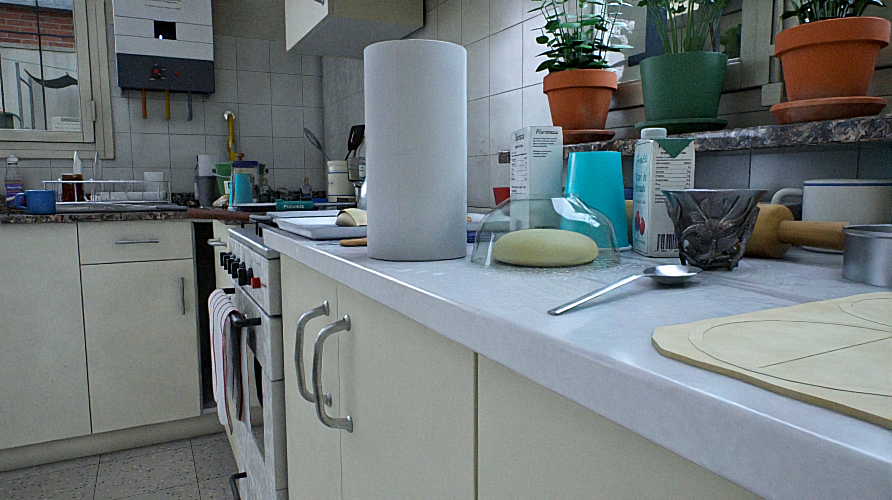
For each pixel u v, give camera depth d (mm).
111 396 2113
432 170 598
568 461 346
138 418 2159
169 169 2647
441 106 595
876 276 455
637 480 297
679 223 552
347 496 765
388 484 624
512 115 1435
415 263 592
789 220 612
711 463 222
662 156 613
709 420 222
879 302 377
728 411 215
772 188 850
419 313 458
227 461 2103
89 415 2087
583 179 688
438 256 609
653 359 269
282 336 1109
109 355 2098
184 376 2217
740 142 726
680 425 235
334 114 2754
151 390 2170
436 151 597
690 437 231
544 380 315
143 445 2230
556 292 433
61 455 2112
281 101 2838
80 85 2453
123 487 1926
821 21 637
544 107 1319
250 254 1246
